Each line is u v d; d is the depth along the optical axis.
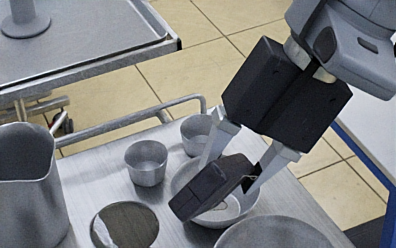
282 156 0.645
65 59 1.181
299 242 0.879
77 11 1.315
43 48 1.213
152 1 3.201
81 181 1.039
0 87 1.098
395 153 1.074
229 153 1.074
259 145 1.086
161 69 2.740
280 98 0.608
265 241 0.890
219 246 0.857
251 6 3.113
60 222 0.929
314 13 0.563
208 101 2.555
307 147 0.634
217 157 0.642
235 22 3.006
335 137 2.354
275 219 0.887
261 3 3.131
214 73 2.700
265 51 0.602
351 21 0.557
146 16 1.278
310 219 0.954
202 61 2.772
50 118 2.517
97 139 2.408
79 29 1.260
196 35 2.935
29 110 2.375
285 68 0.595
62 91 2.650
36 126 0.929
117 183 1.032
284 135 0.626
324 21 0.556
